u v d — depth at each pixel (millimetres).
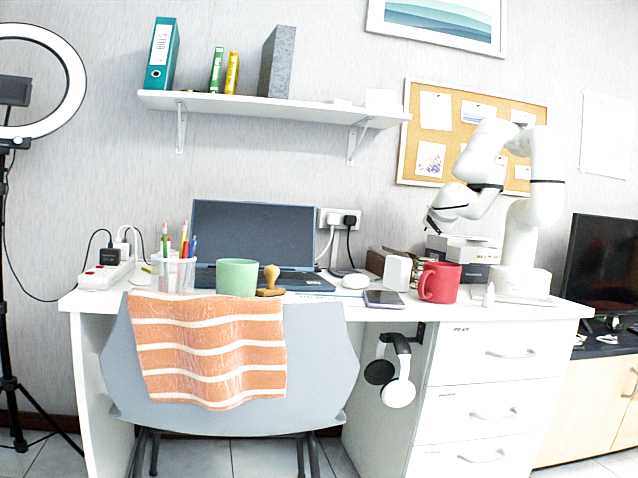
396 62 1370
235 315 640
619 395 1232
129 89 1236
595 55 1507
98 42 1193
